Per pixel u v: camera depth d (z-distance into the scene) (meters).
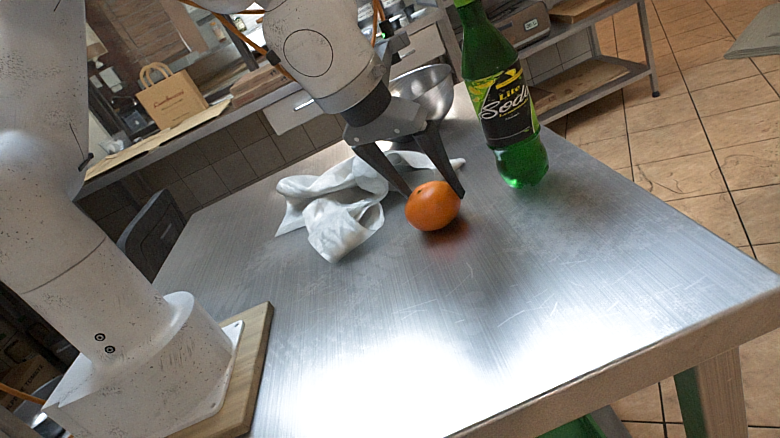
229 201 1.013
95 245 0.402
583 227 0.453
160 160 2.722
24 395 0.448
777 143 1.769
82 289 0.390
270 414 0.421
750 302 0.318
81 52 0.455
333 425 0.380
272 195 0.925
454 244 0.521
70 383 0.434
